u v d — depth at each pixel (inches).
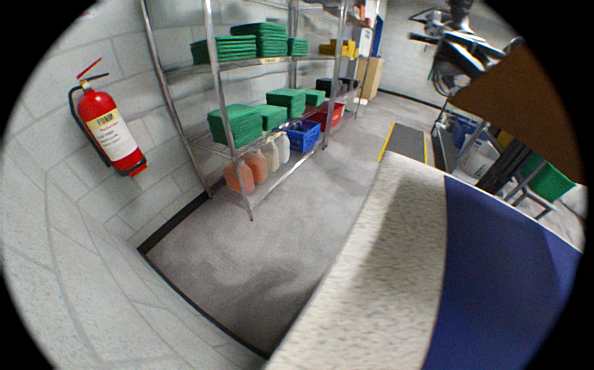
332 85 51.41
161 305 18.37
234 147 29.83
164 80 25.04
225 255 41.41
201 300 33.71
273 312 32.91
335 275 6.34
